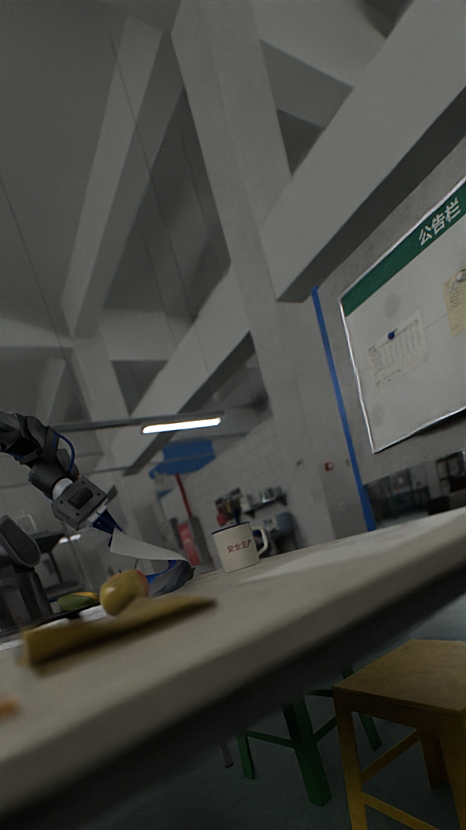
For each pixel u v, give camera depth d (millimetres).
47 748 147
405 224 1687
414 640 969
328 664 267
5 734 156
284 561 633
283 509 6224
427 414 1874
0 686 282
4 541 634
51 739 148
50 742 148
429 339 1757
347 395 2176
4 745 143
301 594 264
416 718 685
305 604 225
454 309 1646
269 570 539
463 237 1542
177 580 819
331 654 269
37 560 691
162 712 171
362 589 241
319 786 1167
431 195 1584
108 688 177
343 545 562
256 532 6509
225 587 503
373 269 1835
